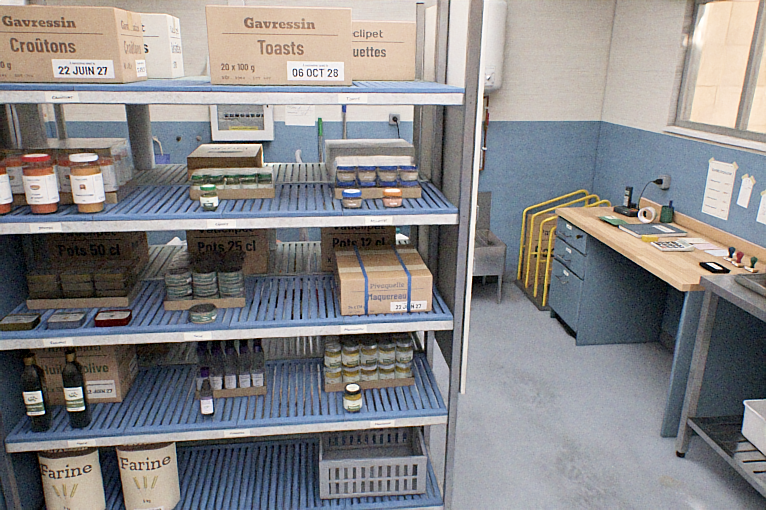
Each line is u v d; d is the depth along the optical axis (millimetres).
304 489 2272
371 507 2185
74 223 1737
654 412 3078
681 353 2735
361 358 2212
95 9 1693
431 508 2215
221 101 1681
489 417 3016
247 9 1704
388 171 2017
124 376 2161
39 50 1710
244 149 2414
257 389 2177
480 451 2755
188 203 1902
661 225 3466
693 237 3317
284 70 1764
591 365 3541
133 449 2087
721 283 2413
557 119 4479
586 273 3629
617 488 2530
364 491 2230
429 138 2483
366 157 2142
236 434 2018
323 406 2119
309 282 2326
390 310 1992
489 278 4818
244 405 2120
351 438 2577
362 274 1982
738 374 2811
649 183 3903
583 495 2487
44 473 2059
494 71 3912
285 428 2034
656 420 3010
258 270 2343
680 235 3330
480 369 3479
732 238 3129
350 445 2493
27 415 2052
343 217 1829
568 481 2568
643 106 3950
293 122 4249
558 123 4489
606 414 3055
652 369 3505
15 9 1672
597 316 3731
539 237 4313
